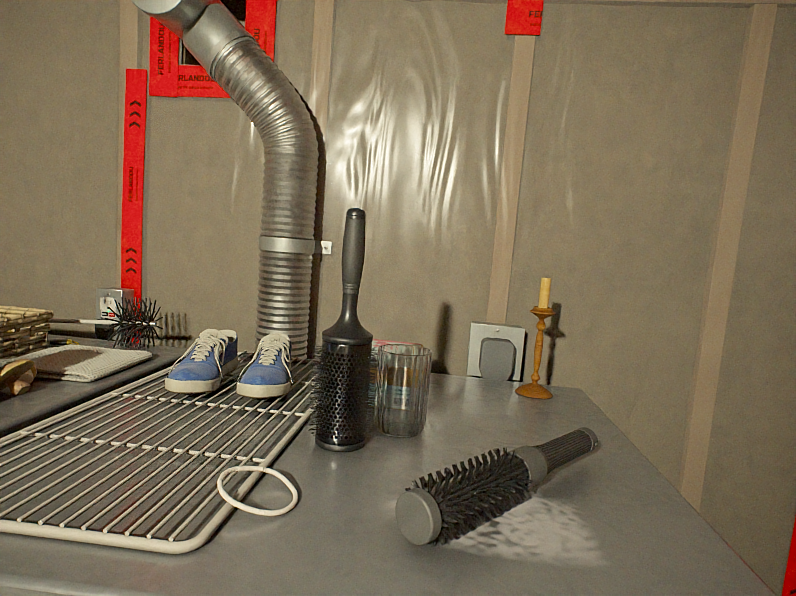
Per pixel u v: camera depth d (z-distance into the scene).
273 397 0.722
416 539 0.379
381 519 0.426
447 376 0.918
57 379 0.730
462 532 0.403
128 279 1.108
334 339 0.540
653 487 0.531
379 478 0.500
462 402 0.769
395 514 0.394
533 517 0.450
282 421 0.600
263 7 1.020
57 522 0.389
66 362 0.777
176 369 0.672
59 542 0.366
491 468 0.443
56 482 0.427
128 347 0.936
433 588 0.346
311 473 0.499
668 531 0.446
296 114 0.938
